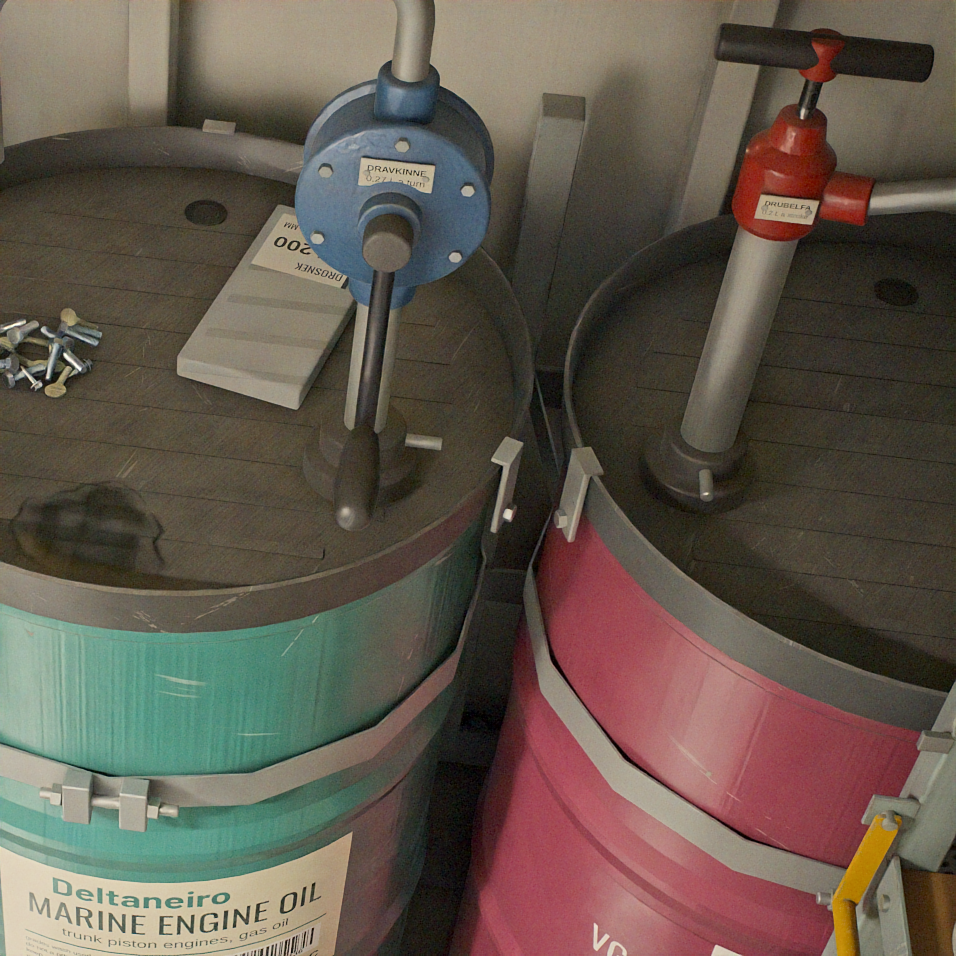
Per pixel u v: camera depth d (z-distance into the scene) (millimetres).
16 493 1517
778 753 1484
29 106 1990
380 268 1307
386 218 1297
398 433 1509
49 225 1763
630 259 1696
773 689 1437
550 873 1801
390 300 1332
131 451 1556
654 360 1663
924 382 1656
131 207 1787
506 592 2204
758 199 1341
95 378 1617
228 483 1535
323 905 1795
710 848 1584
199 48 1915
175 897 1703
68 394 1600
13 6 1909
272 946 1801
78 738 1553
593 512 1519
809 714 1442
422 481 1546
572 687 1660
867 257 1780
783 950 1627
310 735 1584
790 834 1535
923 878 1337
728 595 1471
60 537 1483
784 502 1546
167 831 1633
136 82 1871
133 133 1811
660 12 1820
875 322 1713
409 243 1292
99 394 1602
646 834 1641
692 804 1578
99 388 1609
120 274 1717
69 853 1661
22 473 1532
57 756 1578
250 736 1555
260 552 1483
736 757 1513
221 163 1830
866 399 1639
